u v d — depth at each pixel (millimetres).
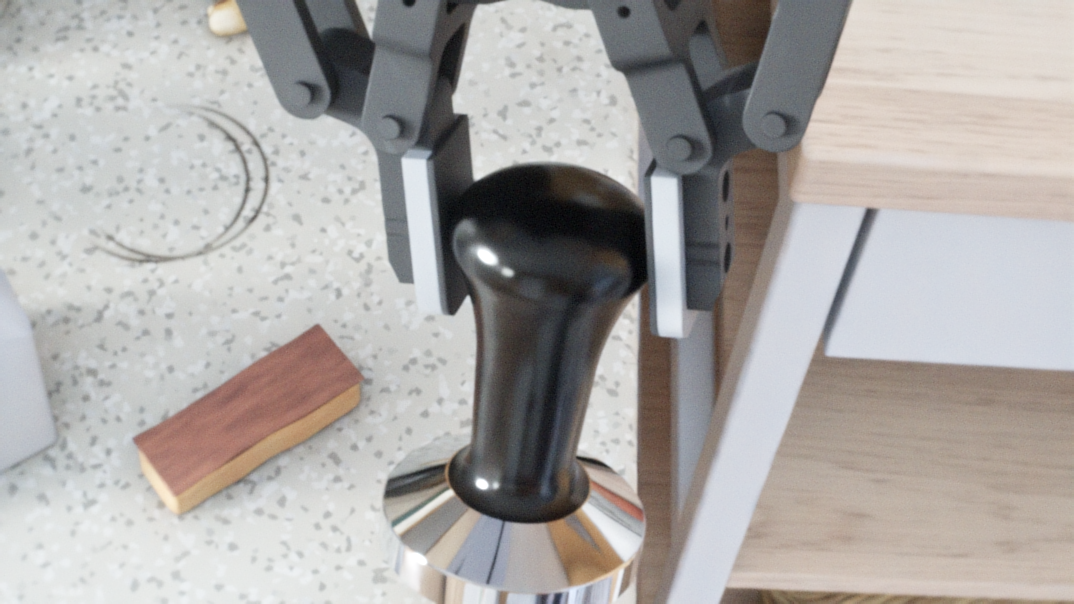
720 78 410
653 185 409
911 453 1015
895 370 1039
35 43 606
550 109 609
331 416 543
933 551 989
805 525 990
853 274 751
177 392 551
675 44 391
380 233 582
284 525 534
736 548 945
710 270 420
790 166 698
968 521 998
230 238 576
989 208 698
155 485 530
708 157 402
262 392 534
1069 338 782
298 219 582
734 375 829
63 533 527
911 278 749
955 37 706
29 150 586
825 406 1025
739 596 1350
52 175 582
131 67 604
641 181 1381
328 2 431
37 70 601
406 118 416
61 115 593
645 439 1404
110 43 609
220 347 559
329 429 549
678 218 411
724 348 1039
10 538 525
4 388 503
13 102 594
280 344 561
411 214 428
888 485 1005
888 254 736
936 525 996
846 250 736
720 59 414
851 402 1027
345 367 540
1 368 495
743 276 1060
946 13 712
